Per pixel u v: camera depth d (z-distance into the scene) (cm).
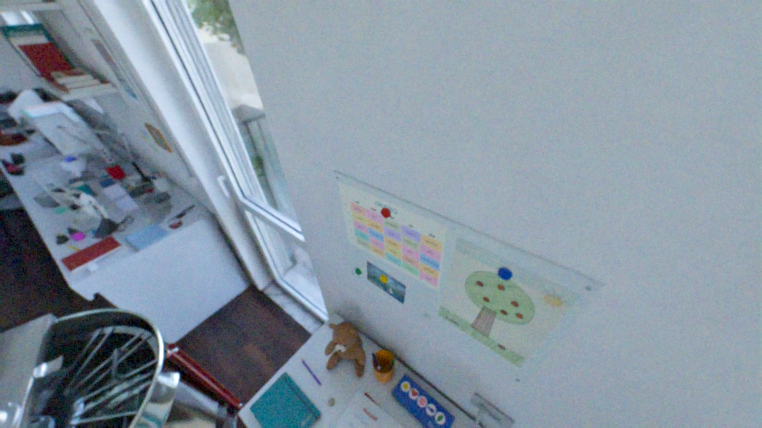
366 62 45.1
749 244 28.9
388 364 107.3
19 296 226.9
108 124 240.1
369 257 78.2
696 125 26.5
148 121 153.5
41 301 222.3
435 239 56.5
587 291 41.5
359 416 94.6
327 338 116.3
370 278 84.9
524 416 73.9
